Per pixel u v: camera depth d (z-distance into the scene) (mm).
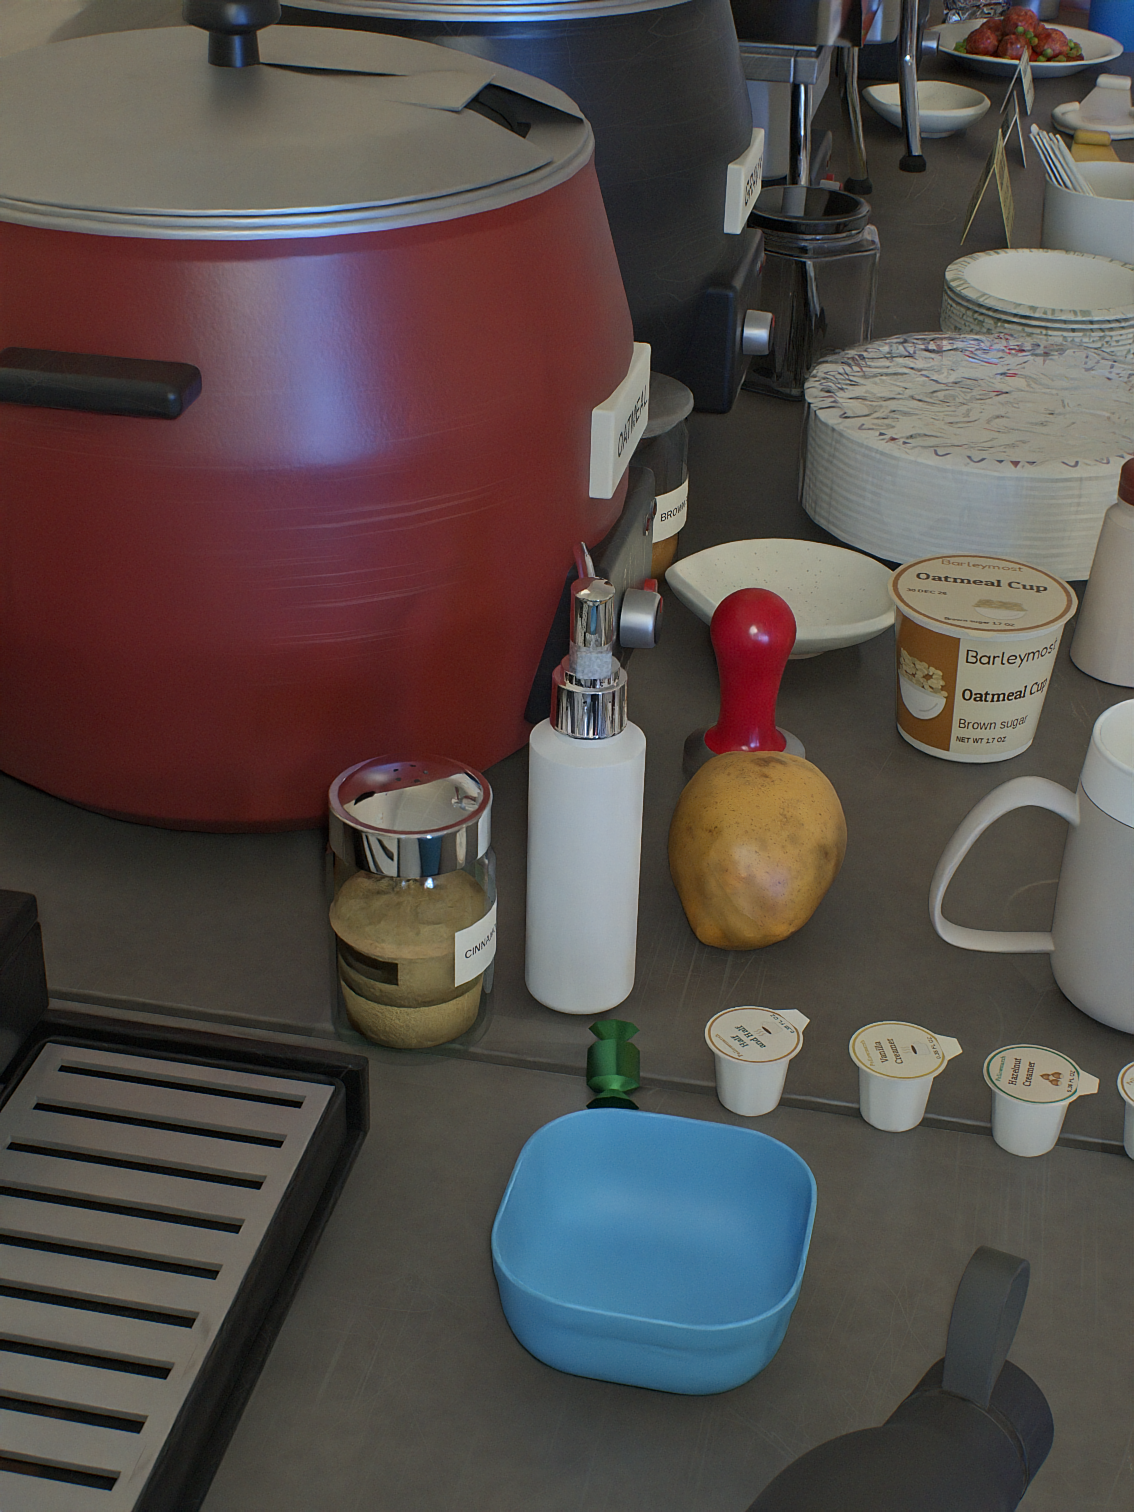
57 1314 698
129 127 882
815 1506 589
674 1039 889
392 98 926
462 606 928
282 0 1207
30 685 936
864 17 1533
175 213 840
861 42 1526
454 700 960
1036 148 1601
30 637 915
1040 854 1015
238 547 879
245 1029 887
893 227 1857
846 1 1515
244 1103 791
